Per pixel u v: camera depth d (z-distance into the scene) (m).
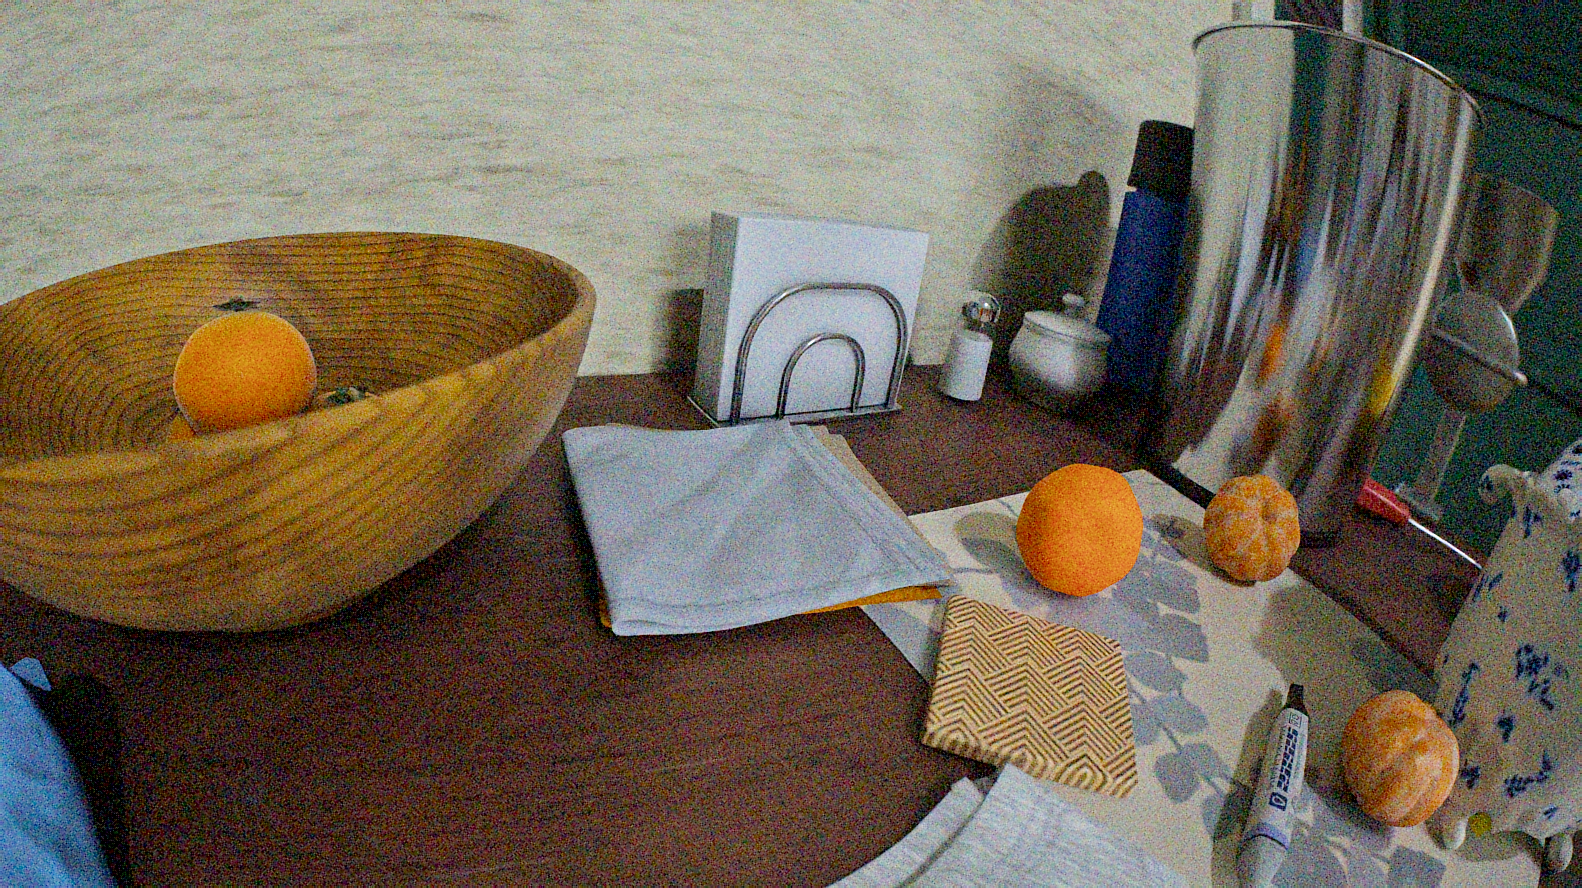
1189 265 0.339
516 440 0.173
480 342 0.309
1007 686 0.190
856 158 0.454
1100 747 0.161
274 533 0.120
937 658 0.209
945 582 0.253
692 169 0.423
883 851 0.144
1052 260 0.560
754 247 0.347
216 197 0.332
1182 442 0.347
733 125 0.417
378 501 0.136
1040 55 0.459
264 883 0.116
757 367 0.382
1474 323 0.226
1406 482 0.803
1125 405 0.500
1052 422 0.444
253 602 0.134
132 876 0.104
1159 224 0.436
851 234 0.367
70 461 0.090
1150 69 0.500
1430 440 0.740
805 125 0.432
